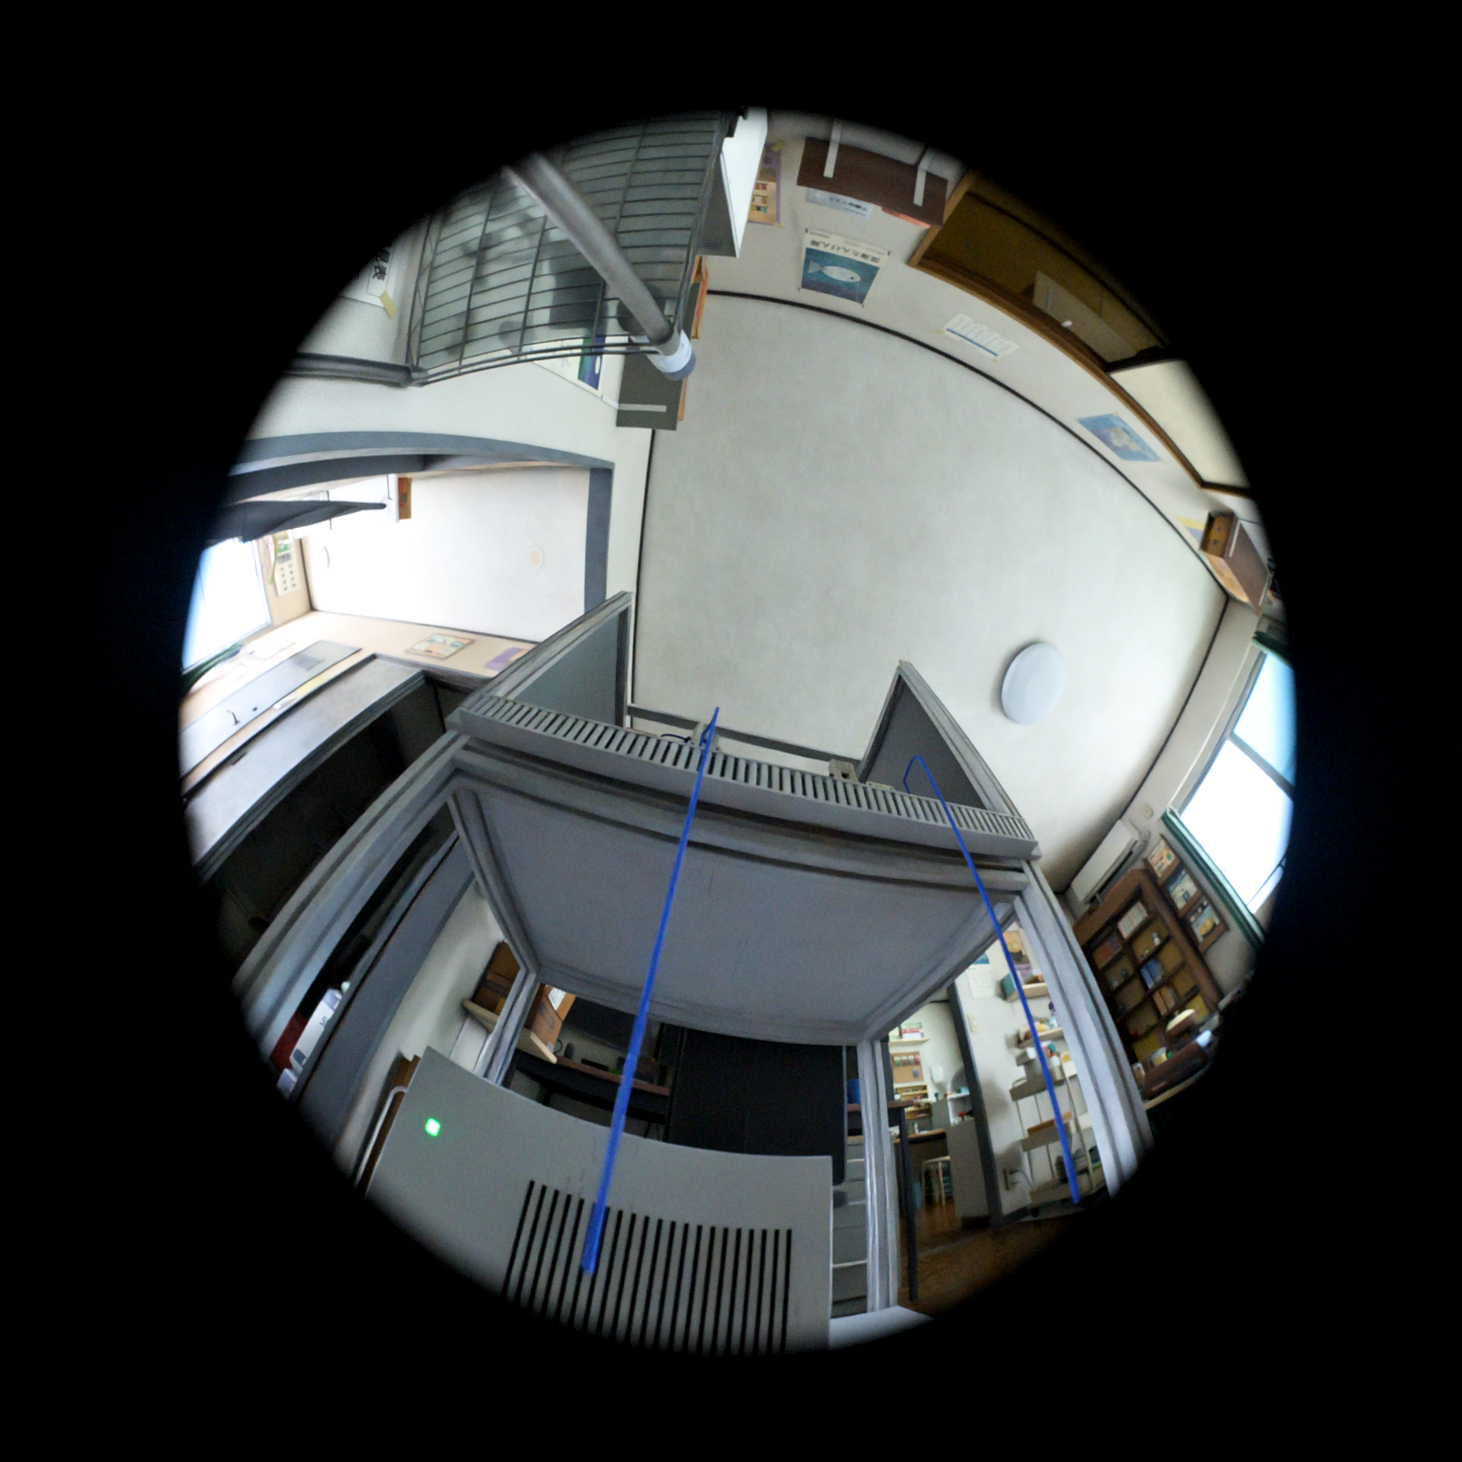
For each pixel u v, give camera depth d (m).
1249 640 0.970
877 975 0.556
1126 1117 0.118
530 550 1.708
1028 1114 1.187
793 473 1.466
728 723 2.131
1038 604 1.574
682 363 0.415
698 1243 0.132
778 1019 0.665
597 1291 0.088
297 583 1.651
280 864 1.331
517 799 0.359
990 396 1.128
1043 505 1.322
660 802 0.371
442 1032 0.604
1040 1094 1.270
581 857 0.458
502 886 0.482
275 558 0.982
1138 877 1.701
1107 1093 0.149
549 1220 0.121
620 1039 1.343
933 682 1.881
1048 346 0.661
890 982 0.570
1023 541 1.436
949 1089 2.927
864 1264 0.492
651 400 1.010
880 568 1.632
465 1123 0.154
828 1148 0.521
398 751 1.892
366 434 0.270
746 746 2.195
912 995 0.539
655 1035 1.438
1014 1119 1.184
